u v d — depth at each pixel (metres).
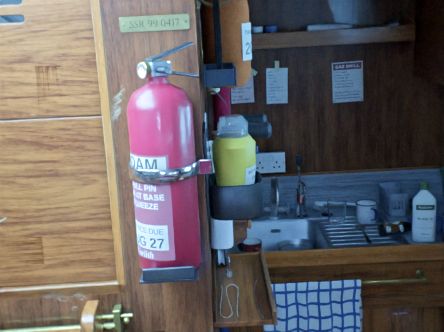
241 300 1.400
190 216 1.098
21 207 1.205
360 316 2.394
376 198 2.885
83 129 1.174
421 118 2.807
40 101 1.161
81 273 1.239
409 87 2.774
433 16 2.538
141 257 1.122
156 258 1.097
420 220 2.408
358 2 2.687
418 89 2.777
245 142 1.221
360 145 2.828
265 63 2.736
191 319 1.253
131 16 1.118
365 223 2.644
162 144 1.048
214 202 1.231
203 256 1.224
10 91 1.155
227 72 1.279
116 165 1.179
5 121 1.168
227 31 1.420
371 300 2.422
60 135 1.176
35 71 1.148
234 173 1.221
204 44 1.457
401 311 2.440
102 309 1.244
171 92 1.051
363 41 2.564
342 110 2.790
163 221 1.078
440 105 2.796
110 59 1.134
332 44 2.564
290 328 2.367
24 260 1.230
